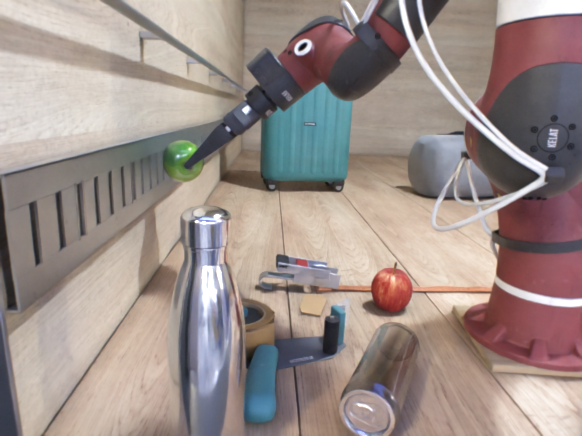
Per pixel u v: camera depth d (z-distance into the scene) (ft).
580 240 1.944
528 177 1.449
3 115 1.236
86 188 1.717
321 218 4.723
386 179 7.705
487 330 2.242
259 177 7.292
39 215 1.366
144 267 2.736
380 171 8.719
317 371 1.955
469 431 1.616
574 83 1.304
